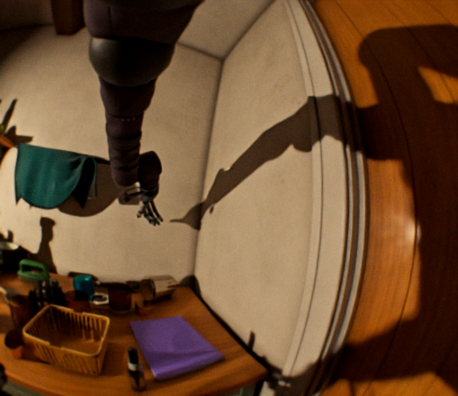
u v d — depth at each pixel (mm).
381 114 240
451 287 86
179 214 804
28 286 298
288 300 311
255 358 336
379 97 240
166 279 613
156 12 60
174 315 489
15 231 399
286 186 383
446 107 110
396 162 216
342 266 223
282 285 336
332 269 232
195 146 871
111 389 140
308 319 241
